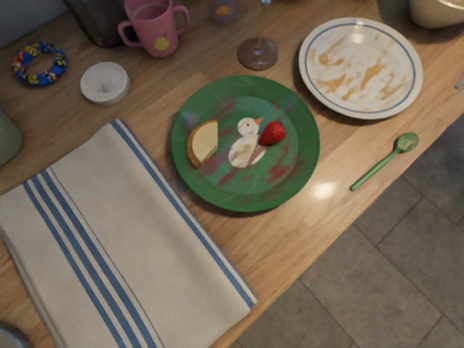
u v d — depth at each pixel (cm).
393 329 108.9
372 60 40.6
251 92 38.8
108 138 35.8
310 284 114.7
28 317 30.1
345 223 33.3
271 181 34.8
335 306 111.8
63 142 37.2
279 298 113.0
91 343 28.6
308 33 43.2
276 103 38.3
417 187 128.4
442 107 38.6
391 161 35.9
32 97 39.6
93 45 42.7
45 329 29.7
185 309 29.7
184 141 36.0
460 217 123.6
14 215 33.1
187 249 30.8
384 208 125.2
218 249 31.3
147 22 34.7
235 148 36.3
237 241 32.7
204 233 31.8
